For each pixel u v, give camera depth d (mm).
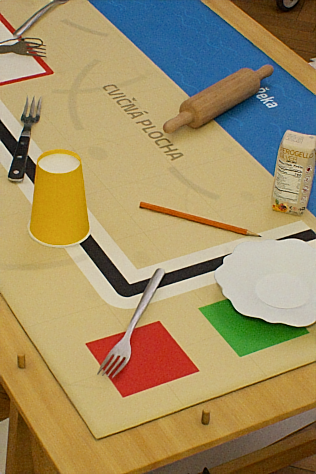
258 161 1567
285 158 1423
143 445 1159
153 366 1245
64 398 1206
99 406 1195
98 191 1497
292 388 1230
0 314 1306
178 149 1582
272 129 1632
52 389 1216
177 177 1529
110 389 1215
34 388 1216
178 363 1250
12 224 1434
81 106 1661
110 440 1162
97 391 1212
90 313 1309
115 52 1792
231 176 1536
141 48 1805
